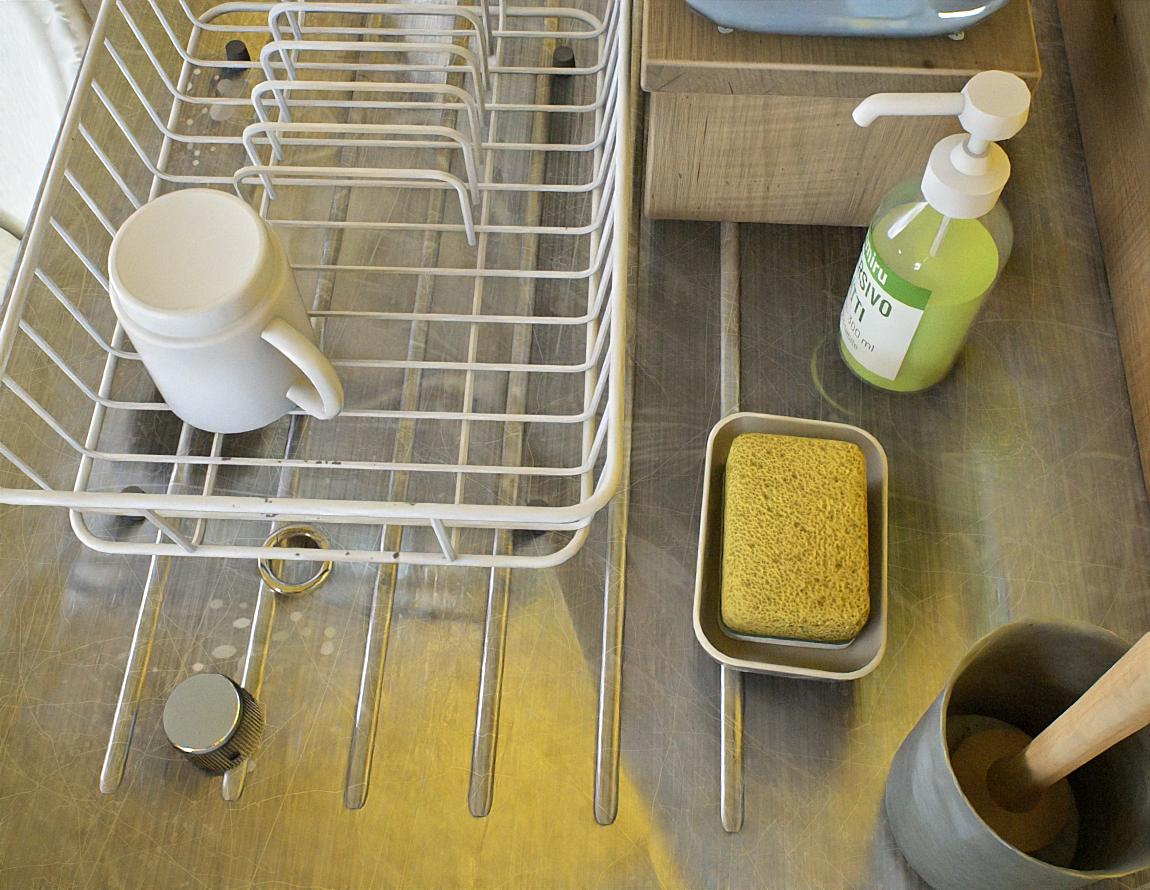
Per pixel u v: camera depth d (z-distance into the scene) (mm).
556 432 611
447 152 695
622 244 543
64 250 670
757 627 533
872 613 548
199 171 695
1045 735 427
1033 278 650
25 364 635
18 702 550
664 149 620
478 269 634
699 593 543
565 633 561
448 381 626
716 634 551
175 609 570
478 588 572
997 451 602
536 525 565
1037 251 658
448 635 562
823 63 552
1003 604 564
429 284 652
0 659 560
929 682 547
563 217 675
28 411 622
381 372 629
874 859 512
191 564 581
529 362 630
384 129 592
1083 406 613
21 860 518
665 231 669
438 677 552
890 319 566
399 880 511
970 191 502
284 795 529
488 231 648
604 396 620
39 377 631
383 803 526
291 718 545
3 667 558
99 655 560
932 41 558
